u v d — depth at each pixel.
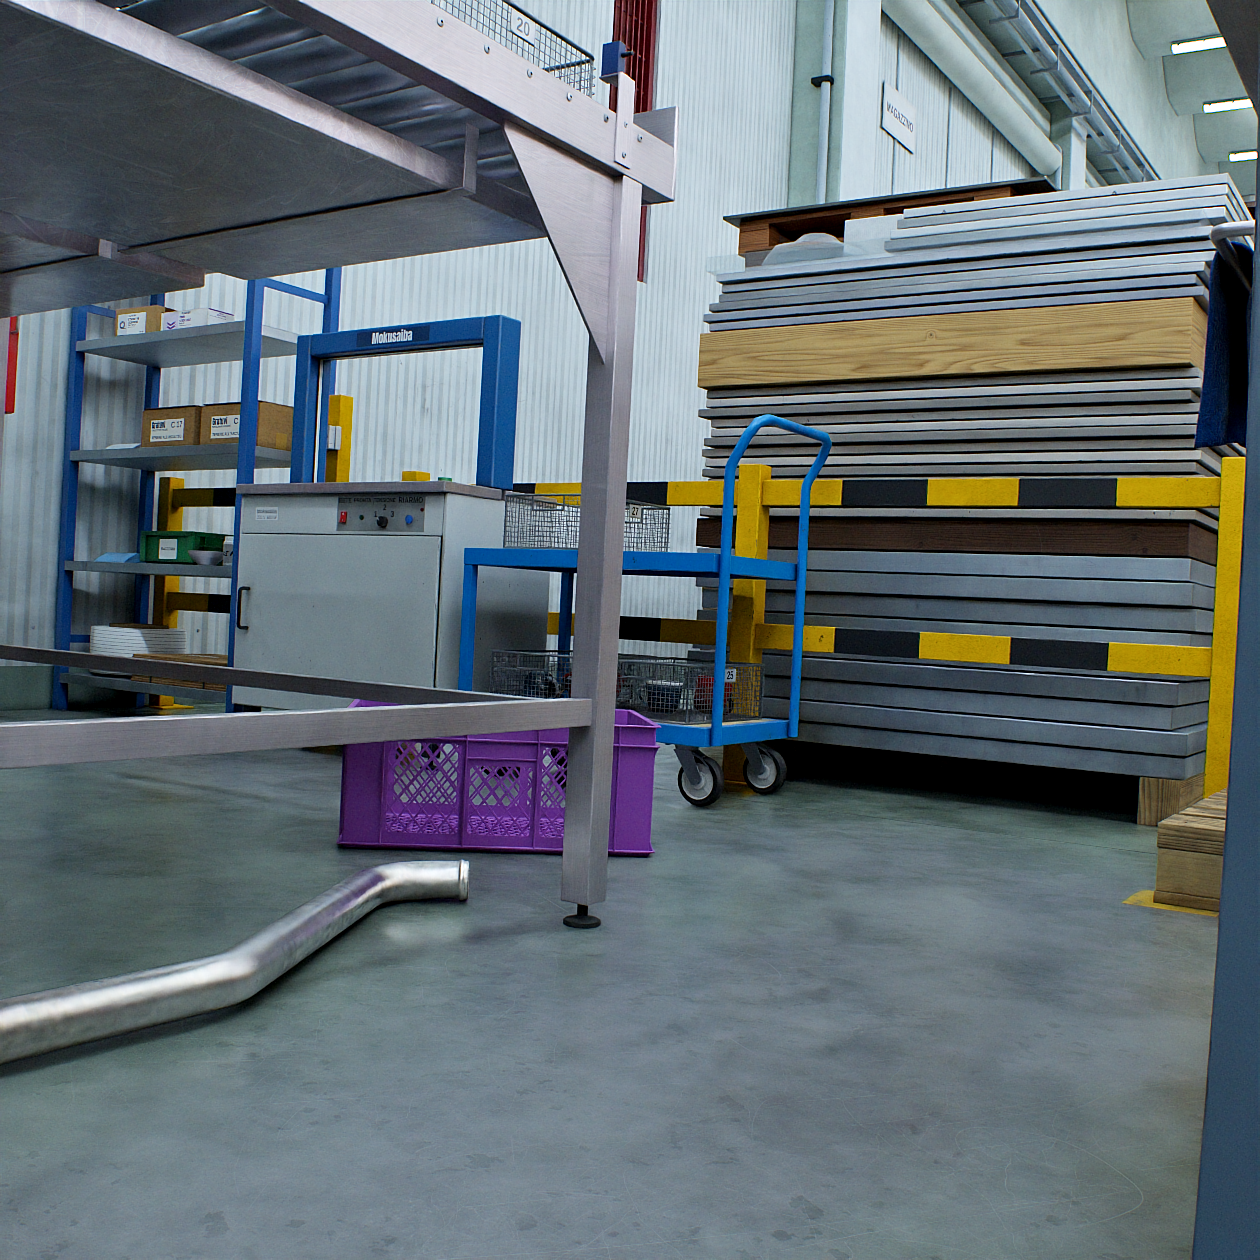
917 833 3.039
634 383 8.058
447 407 6.653
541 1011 1.558
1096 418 3.427
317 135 1.600
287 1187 1.049
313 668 3.929
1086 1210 1.076
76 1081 1.245
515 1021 1.515
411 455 6.460
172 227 2.039
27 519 4.777
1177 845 2.338
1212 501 3.105
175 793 3.056
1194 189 3.424
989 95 12.318
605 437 1.966
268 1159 1.100
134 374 5.133
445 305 6.606
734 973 1.768
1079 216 3.579
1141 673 3.345
